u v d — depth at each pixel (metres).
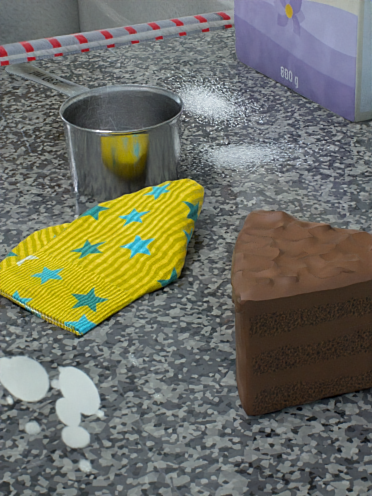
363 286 0.480
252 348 0.476
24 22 1.671
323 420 0.491
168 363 0.534
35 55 1.031
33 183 0.722
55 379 0.525
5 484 0.460
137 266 0.602
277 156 0.747
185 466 0.466
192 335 0.555
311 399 0.499
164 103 0.726
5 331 0.564
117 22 1.517
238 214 0.672
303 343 0.483
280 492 0.450
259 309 0.468
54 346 0.551
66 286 0.588
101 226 0.636
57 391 0.517
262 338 0.476
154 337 0.555
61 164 0.747
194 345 0.547
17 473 0.466
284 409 0.499
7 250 0.641
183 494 0.451
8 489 0.457
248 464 0.466
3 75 0.910
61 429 0.491
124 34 1.062
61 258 0.613
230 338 0.552
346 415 0.494
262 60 0.885
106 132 0.664
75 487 0.457
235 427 0.489
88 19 1.647
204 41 0.972
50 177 0.729
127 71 0.909
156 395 0.512
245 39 0.902
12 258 0.624
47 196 0.704
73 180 0.704
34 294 0.583
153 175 0.685
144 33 1.068
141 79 0.891
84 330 0.559
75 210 0.685
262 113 0.817
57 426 0.493
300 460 0.467
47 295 0.582
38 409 0.505
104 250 0.612
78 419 0.497
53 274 0.598
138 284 0.593
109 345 0.550
